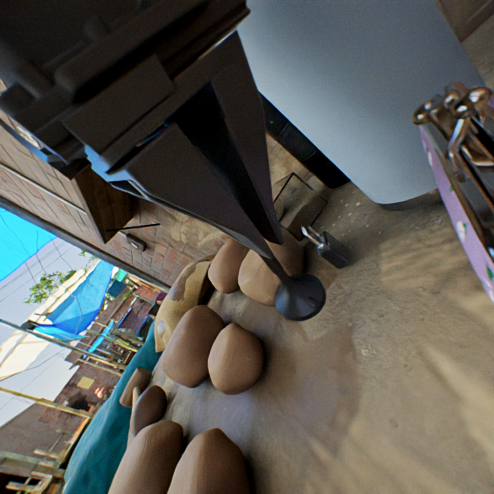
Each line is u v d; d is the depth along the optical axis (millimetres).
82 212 1104
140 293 8577
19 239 2126
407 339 104
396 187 129
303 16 85
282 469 123
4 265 2097
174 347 268
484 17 208
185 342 264
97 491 906
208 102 58
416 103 95
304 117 121
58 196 1025
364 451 94
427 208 137
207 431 152
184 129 79
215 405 232
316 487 103
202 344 267
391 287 128
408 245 134
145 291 8712
